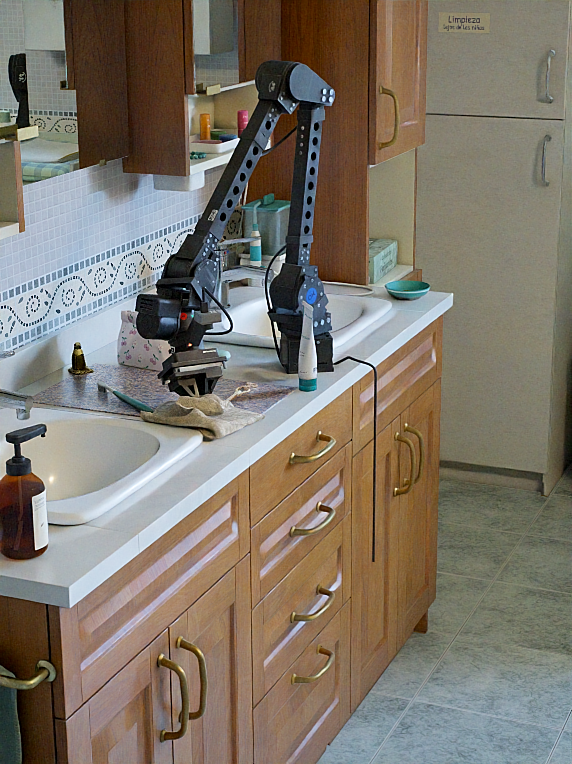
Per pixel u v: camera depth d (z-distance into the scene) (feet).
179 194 10.650
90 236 9.546
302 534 8.693
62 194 9.173
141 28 9.497
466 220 14.224
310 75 8.599
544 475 14.707
